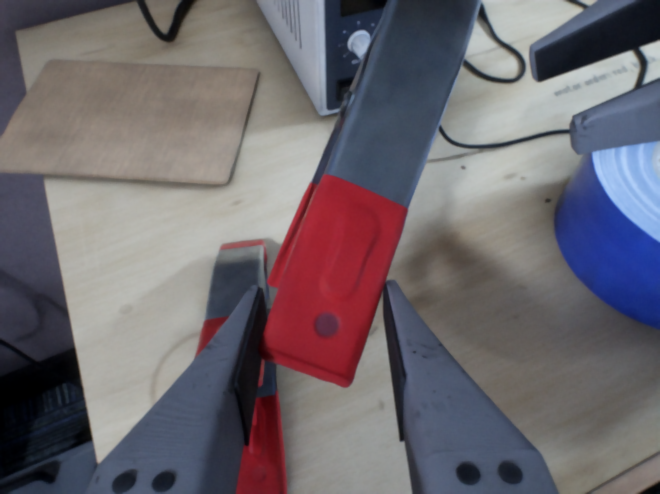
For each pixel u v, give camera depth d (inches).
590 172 12.69
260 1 20.80
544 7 21.34
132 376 12.65
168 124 17.56
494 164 16.38
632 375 12.36
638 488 10.96
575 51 7.45
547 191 15.69
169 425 4.64
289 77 19.13
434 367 5.17
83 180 16.42
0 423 41.55
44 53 20.37
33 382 41.30
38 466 27.61
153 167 16.31
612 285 12.93
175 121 17.63
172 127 17.48
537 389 12.22
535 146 16.79
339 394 12.27
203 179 15.91
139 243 14.95
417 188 15.89
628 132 6.57
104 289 14.09
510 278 13.98
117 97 18.49
